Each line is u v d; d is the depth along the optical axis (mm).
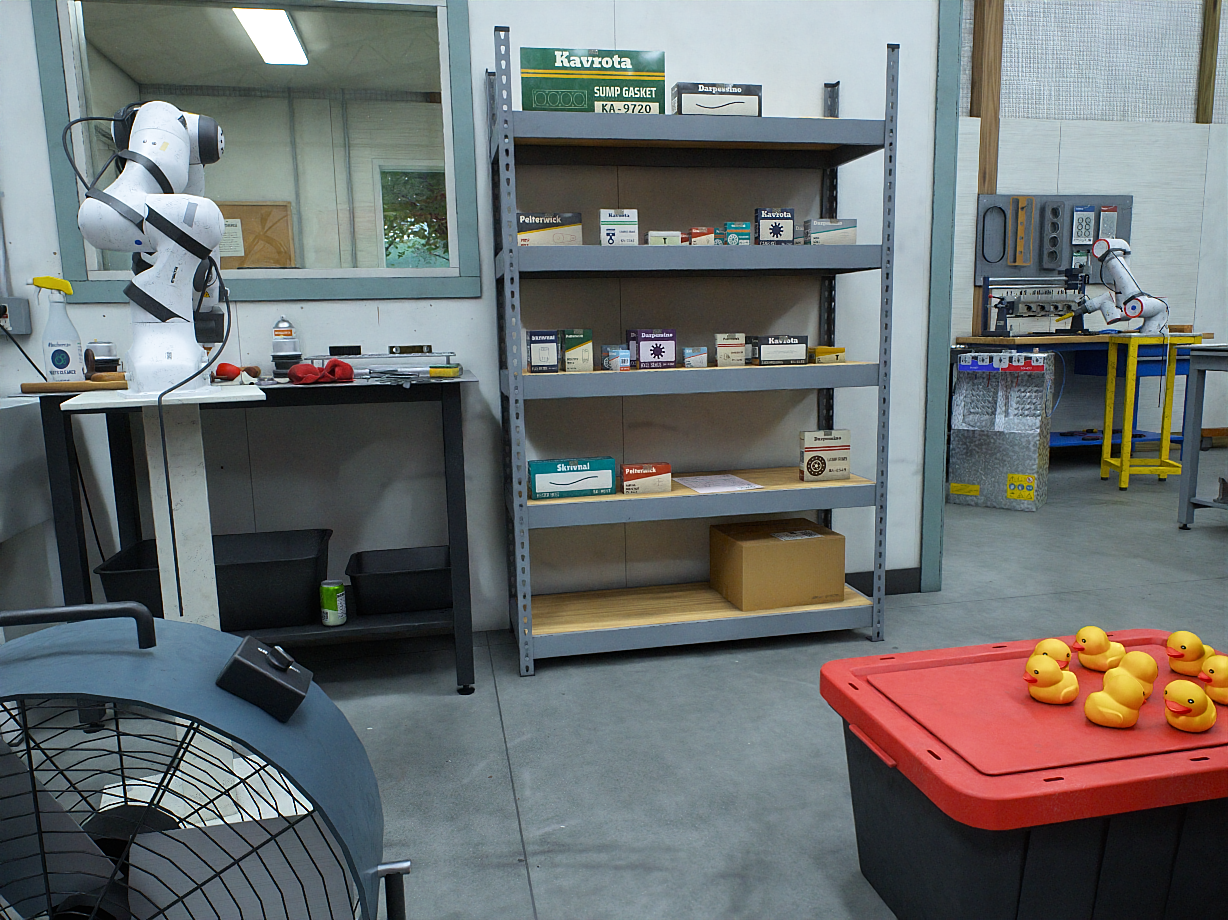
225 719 905
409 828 1845
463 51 2743
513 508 2586
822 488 2743
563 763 2105
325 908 1023
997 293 6208
